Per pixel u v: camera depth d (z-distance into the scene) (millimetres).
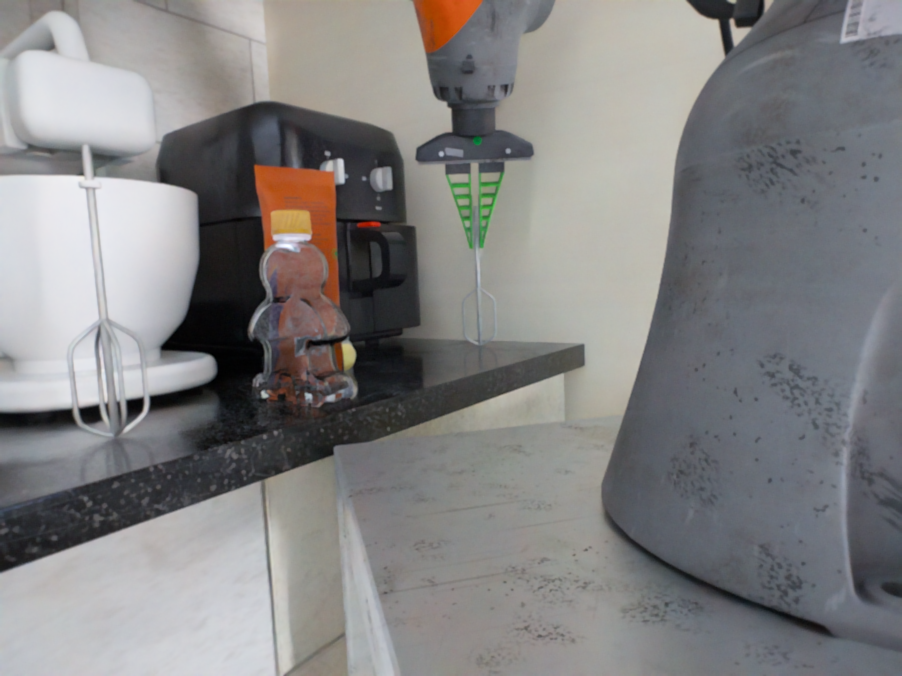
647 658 183
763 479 211
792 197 216
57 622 324
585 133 784
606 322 796
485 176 875
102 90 498
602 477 343
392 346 863
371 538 276
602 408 812
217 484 366
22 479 319
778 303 217
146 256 501
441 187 921
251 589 424
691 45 701
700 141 254
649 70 730
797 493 203
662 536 240
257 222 694
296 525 455
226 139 711
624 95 750
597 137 776
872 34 203
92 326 387
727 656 182
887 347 198
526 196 842
